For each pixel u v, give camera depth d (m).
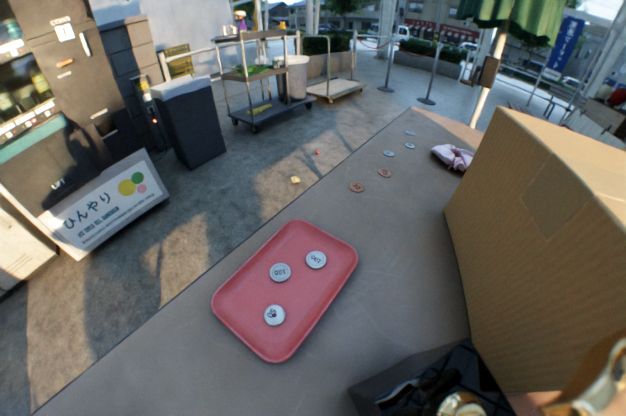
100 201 0.870
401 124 0.497
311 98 2.251
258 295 0.202
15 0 0.254
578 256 0.070
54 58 0.450
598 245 0.058
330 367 0.152
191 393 0.129
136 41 1.226
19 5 0.270
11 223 0.601
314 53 3.407
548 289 0.087
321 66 3.575
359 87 2.728
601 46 0.872
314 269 0.223
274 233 0.263
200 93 1.296
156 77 1.528
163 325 0.172
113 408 0.103
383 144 0.419
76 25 0.454
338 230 0.265
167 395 0.123
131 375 0.129
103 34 0.999
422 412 0.068
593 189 0.066
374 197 0.306
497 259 0.149
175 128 1.279
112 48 1.109
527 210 0.121
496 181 0.166
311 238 0.253
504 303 0.125
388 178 0.338
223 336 0.171
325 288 0.207
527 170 0.124
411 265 0.223
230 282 0.205
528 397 0.097
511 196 0.142
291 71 1.909
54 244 0.904
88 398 0.102
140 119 1.598
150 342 0.157
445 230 0.256
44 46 0.400
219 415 0.118
